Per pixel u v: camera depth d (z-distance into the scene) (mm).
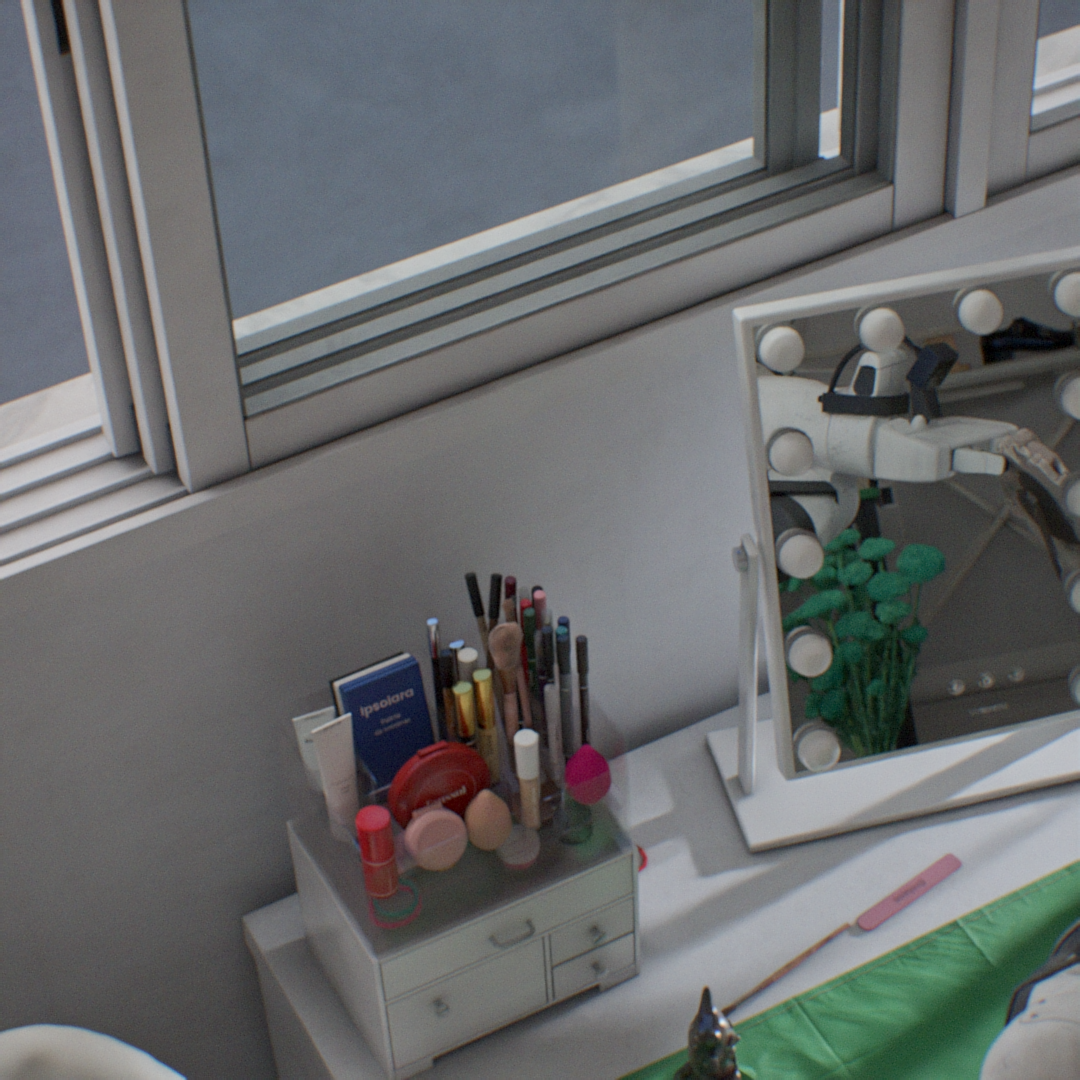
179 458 2139
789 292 2305
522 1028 2315
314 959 2380
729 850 2447
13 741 2199
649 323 2287
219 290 2035
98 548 2110
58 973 2397
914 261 2356
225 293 2044
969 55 2236
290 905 2425
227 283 2039
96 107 1926
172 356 2052
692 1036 2186
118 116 1940
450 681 2156
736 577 2509
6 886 2298
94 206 2024
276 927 2408
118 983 2444
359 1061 2298
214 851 2397
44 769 2235
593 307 2232
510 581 2190
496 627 2124
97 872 2341
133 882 2371
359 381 2160
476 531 2307
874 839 2447
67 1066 1999
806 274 2303
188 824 2359
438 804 2147
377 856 2106
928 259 2363
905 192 2322
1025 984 1791
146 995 2473
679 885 2421
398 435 2190
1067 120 2370
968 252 2389
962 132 2288
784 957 2356
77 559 2107
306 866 2266
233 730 2314
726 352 2320
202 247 2002
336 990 2342
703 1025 2177
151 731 2268
